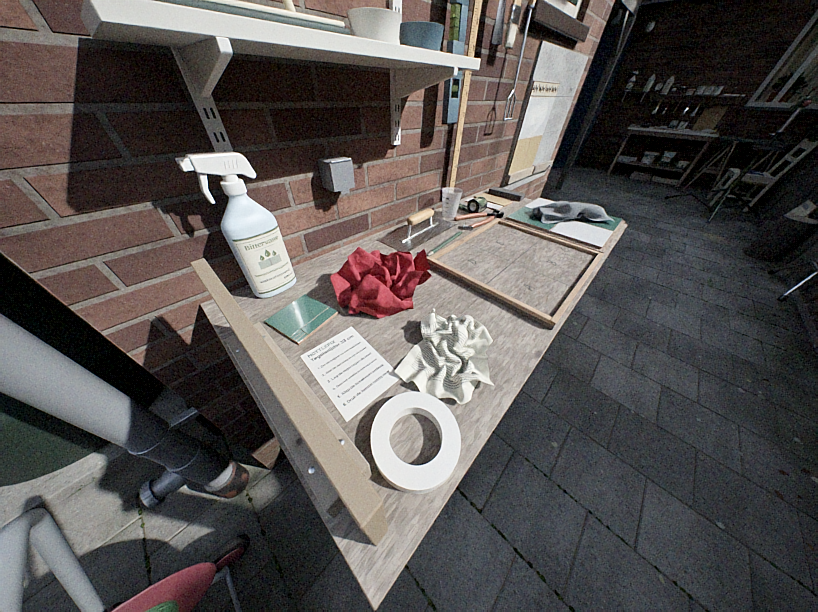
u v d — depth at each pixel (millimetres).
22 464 632
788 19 3319
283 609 738
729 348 1556
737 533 892
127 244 397
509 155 1175
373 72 544
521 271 613
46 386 423
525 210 908
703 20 3743
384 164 683
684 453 1089
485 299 545
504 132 1051
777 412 1246
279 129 470
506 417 1191
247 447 835
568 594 774
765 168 3953
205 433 1032
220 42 250
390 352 429
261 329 402
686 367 1438
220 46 251
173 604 559
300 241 612
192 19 232
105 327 426
